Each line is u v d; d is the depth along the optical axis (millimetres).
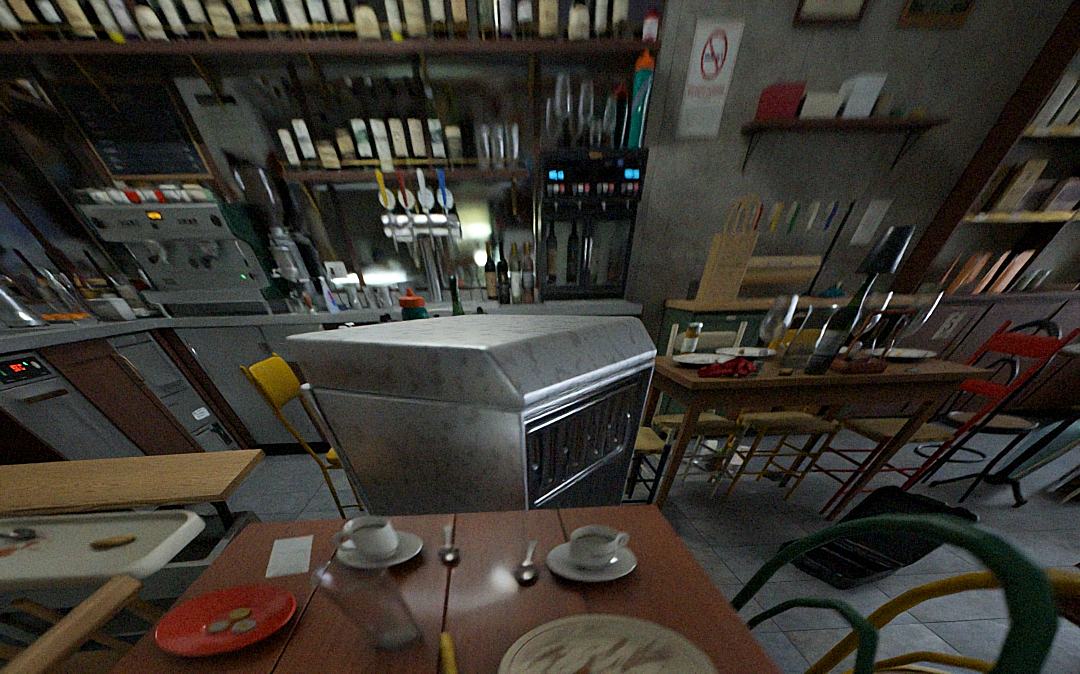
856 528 425
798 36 1673
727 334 1666
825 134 1922
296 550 515
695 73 1736
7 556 506
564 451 817
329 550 515
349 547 468
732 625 392
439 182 1817
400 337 664
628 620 371
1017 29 1694
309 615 416
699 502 2138
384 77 1646
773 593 1530
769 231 2150
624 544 453
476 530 548
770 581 1588
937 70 1775
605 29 1583
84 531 554
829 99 1747
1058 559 1668
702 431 1753
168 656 375
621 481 1281
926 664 1244
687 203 2104
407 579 462
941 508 1422
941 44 1715
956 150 1999
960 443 1762
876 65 1752
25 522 568
